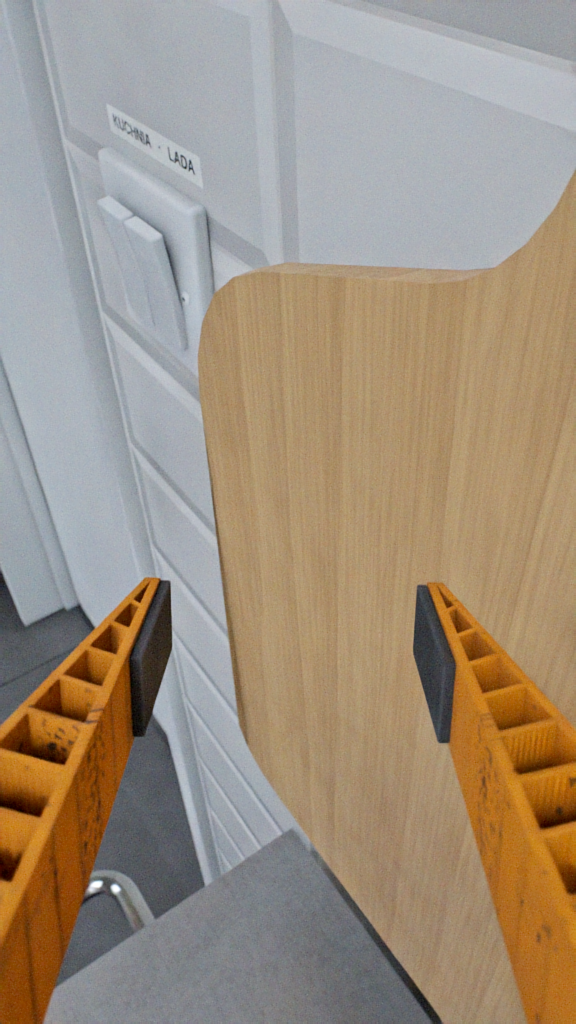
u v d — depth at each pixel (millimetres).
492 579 199
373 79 223
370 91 226
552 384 155
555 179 187
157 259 352
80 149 421
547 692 198
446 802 275
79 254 480
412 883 337
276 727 409
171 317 375
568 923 79
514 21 179
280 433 261
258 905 531
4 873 95
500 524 187
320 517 263
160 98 328
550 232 140
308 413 239
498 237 209
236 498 317
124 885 561
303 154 264
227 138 298
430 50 202
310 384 231
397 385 196
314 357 223
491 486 184
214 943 515
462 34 192
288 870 546
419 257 238
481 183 206
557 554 174
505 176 199
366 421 215
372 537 239
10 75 420
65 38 380
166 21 300
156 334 414
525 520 179
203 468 467
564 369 151
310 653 324
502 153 197
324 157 255
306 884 539
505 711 122
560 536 171
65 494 1459
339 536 257
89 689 121
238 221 316
